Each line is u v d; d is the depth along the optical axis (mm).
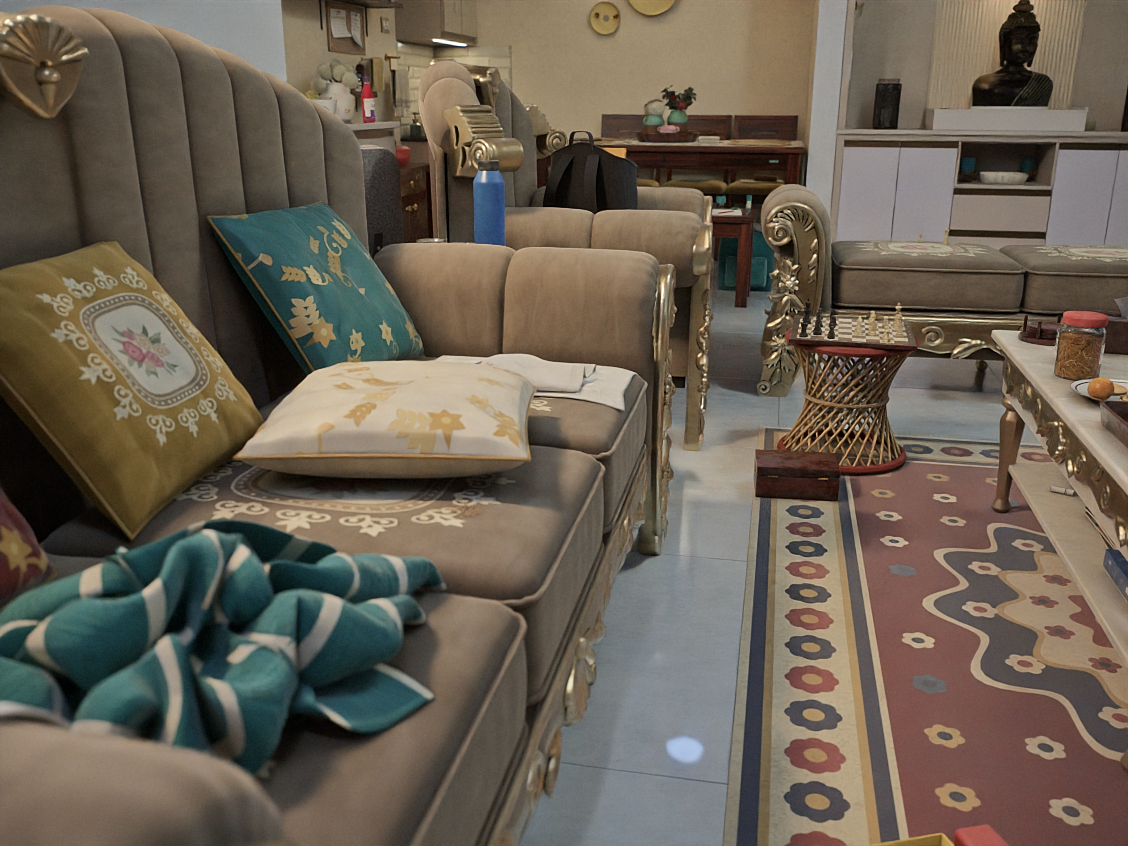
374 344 1881
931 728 1674
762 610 2060
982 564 2268
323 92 5114
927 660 1878
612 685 1802
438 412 1352
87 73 1457
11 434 1336
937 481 2763
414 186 5835
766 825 1448
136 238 1577
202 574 874
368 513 1284
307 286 1785
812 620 2021
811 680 1811
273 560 1005
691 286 2956
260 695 777
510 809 1047
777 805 1490
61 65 1347
